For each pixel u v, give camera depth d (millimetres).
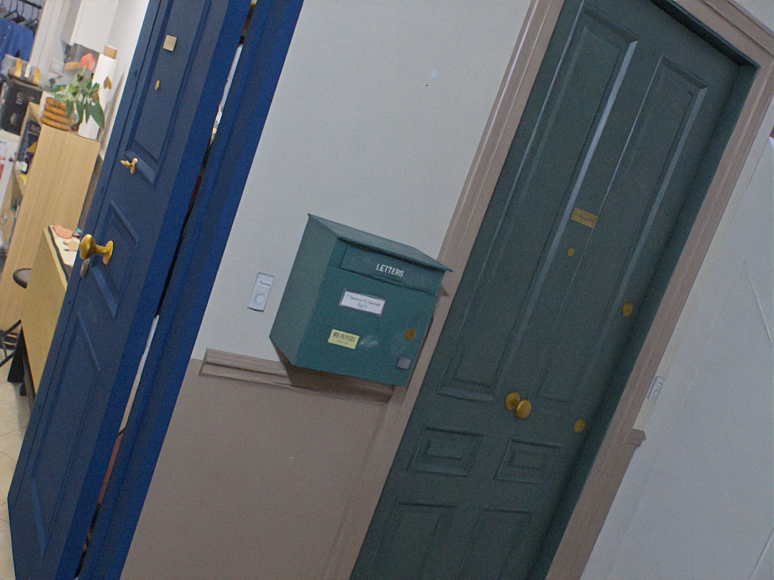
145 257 1901
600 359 2582
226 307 1766
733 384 2486
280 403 1923
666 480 2615
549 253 2317
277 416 1931
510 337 2350
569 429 2617
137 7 4165
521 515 2648
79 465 2018
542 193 2222
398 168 1879
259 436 1923
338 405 2016
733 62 2446
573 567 2781
